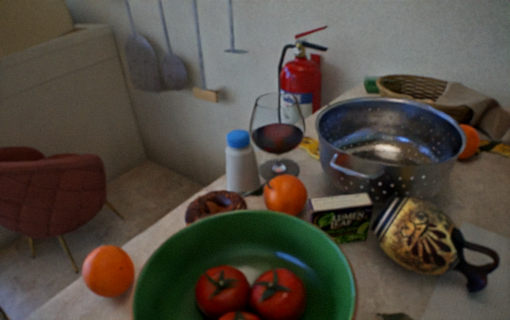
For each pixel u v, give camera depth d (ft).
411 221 1.275
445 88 2.643
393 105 1.986
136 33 5.719
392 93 2.431
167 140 6.989
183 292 1.291
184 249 1.313
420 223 1.260
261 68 4.399
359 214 1.464
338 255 1.169
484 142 2.221
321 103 4.107
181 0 4.609
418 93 2.782
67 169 4.252
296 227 1.323
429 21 2.831
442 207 1.743
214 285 1.193
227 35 4.447
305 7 3.530
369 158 2.033
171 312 1.209
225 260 1.412
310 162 2.161
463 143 1.536
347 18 3.311
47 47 5.265
